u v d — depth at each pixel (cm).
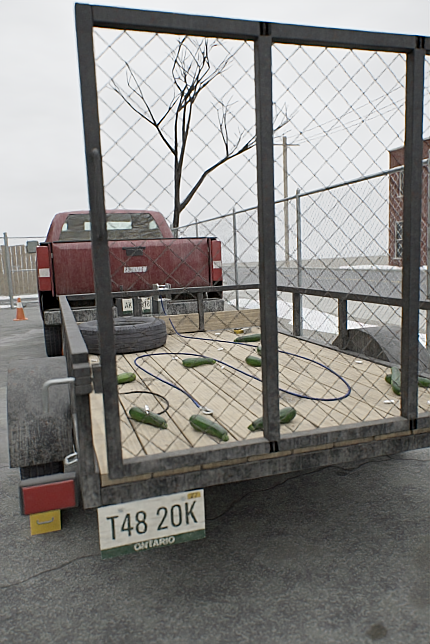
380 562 189.4
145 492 148.0
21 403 213.4
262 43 135.4
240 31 133.3
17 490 262.2
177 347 338.6
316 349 311.6
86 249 517.3
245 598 172.8
